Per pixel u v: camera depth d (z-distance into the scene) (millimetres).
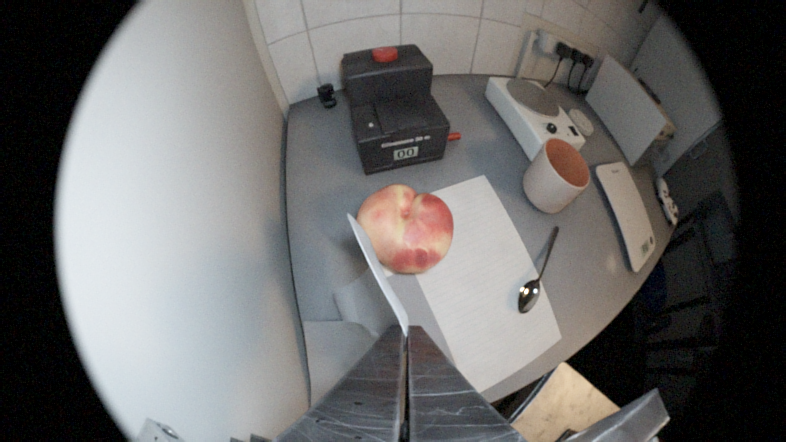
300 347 258
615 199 288
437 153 309
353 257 276
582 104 421
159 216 83
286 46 266
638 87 201
